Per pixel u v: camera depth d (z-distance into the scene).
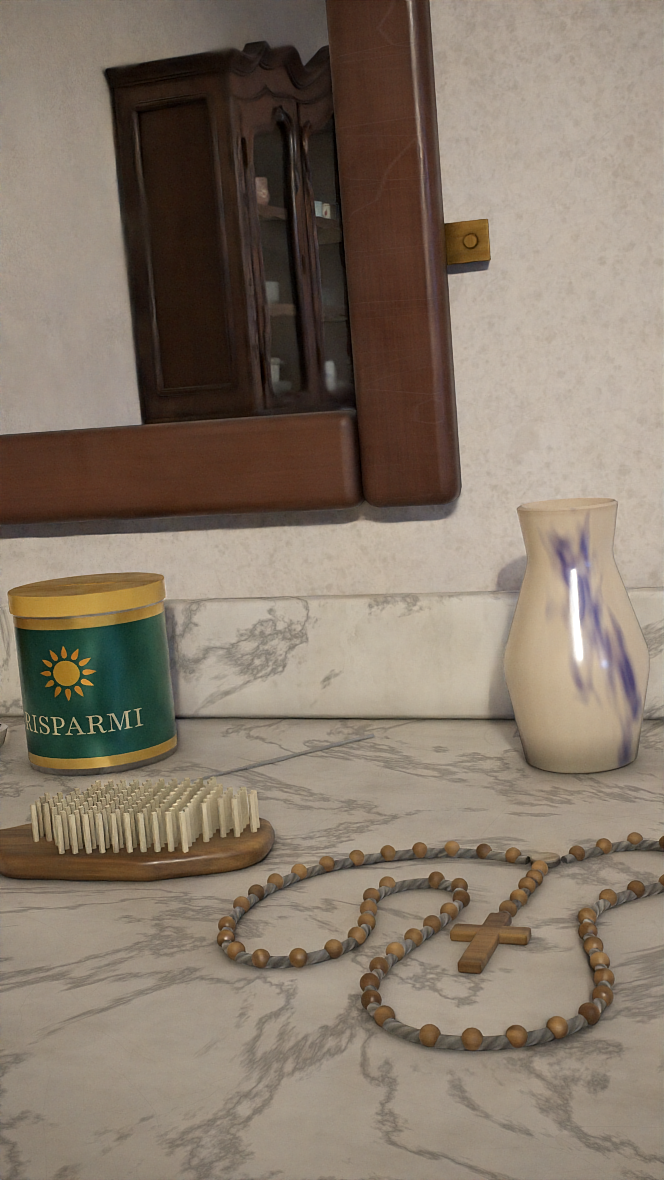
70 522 0.918
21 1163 0.380
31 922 0.555
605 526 0.684
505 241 0.799
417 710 0.826
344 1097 0.401
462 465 0.827
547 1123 0.379
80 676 0.756
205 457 0.842
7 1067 0.436
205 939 0.524
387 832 0.630
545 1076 0.404
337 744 0.783
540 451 0.811
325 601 0.835
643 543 0.800
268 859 0.607
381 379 0.799
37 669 0.764
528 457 0.814
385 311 0.792
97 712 0.759
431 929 0.508
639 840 0.580
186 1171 0.370
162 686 0.782
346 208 0.791
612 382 0.792
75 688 0.757
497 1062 0.414
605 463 0.800
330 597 0.840
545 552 0.687
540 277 0.795
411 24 0.763
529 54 0.778
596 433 0.799
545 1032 0.423
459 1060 0.417
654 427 0.788
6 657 0.912
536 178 0.788
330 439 0.815
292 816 0.664
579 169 0.779
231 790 0.619
